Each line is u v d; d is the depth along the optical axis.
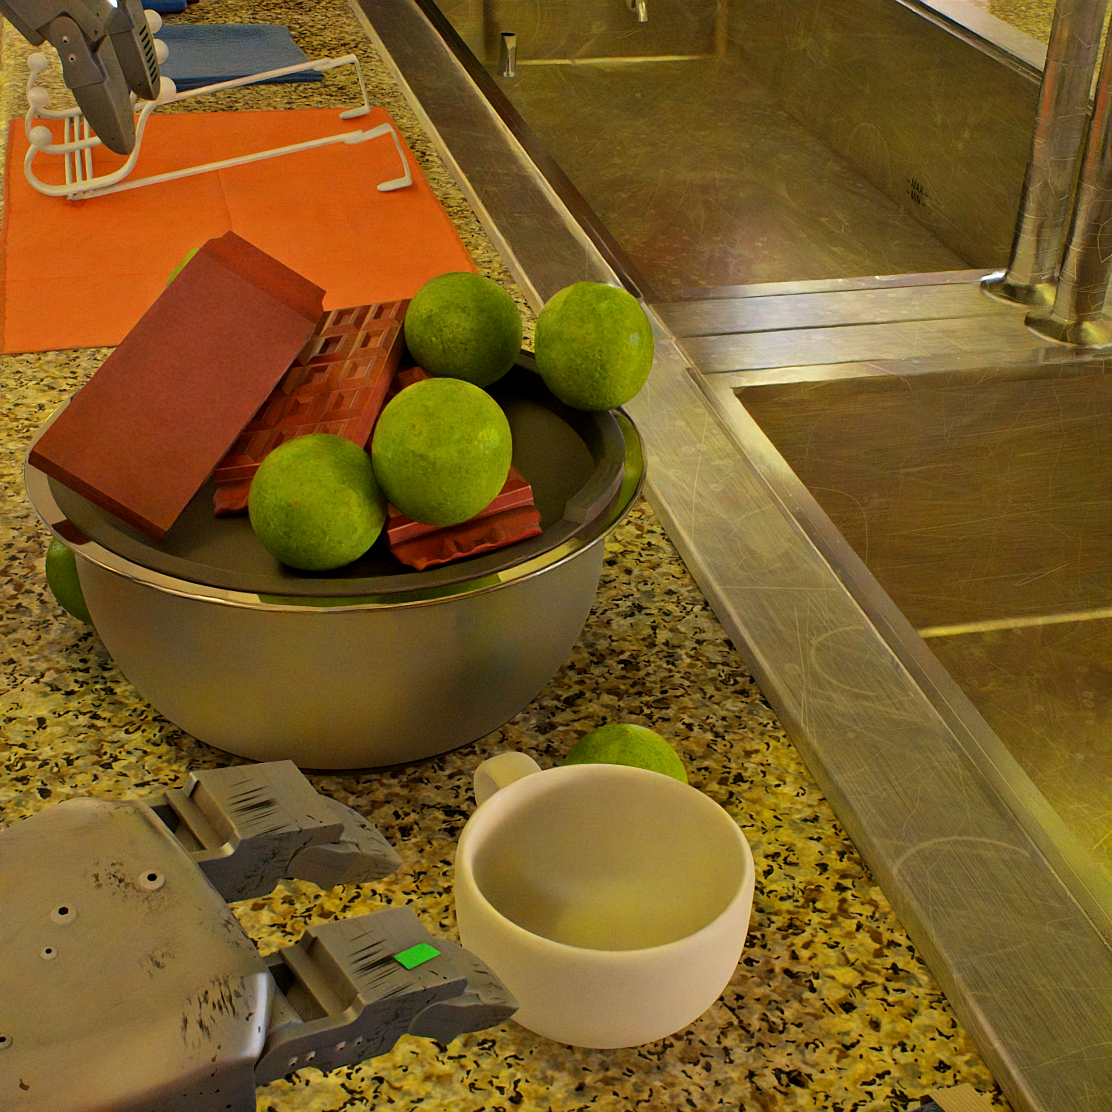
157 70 0.714
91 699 0.784
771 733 0.781
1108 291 1.211
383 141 1.486
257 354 0.745
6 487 0.947
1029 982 0.631
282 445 0.655
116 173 1.323
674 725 0.783
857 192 1.996
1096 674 1.168
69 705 0.779
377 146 1.474
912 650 0.814
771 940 0.667
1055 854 0.683
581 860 0.665
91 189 1.317
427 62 1.646
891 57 1.954
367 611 0.632
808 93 2.192
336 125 1.519
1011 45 1.778
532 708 0.790
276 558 0.660
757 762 0.762
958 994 0.630
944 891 0.671
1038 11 1.976
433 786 0.739
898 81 1.942
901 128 1.946
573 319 0.739
